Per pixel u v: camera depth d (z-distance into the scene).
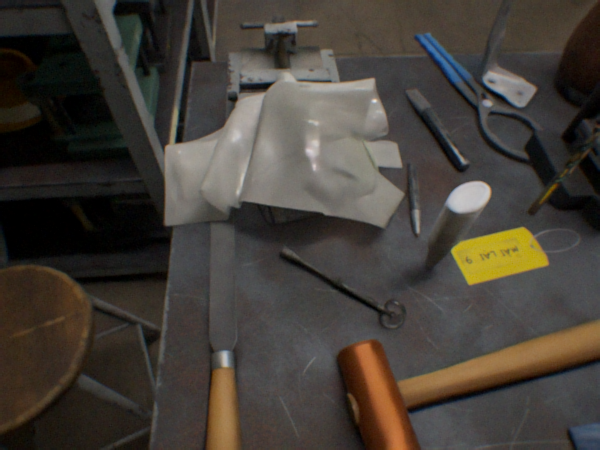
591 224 0.463
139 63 1.119
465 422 0.348
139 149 0.839
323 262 0.434
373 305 0.401
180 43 1.228
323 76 0.524
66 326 0.685
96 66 0.675
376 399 0.319
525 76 0.625
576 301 0.413
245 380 0.364
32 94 0.830
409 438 0.306
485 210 0.477
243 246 0.443
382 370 0.334
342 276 0.425
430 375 0.346
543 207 0.481
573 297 0.416
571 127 0.487
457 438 0.340
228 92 0.555
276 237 0.450
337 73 0.598
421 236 0.455
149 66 1.122
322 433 0.341
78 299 0.713
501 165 0.518
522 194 0.492
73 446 1.072
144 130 0.798
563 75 0.584
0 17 0.601
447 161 0.520
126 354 1.212
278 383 0.363
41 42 1.221
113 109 0.751
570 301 0.413
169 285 0.415
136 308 1.295
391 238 0.452
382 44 2.154
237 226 0.458
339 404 0.354
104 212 1.297
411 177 0.492
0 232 1.229
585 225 0.467
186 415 0.347
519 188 0.497
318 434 0.341
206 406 0.351
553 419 0.350
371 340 0.349
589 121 0.463
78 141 0.945
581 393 0.362
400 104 0.582
